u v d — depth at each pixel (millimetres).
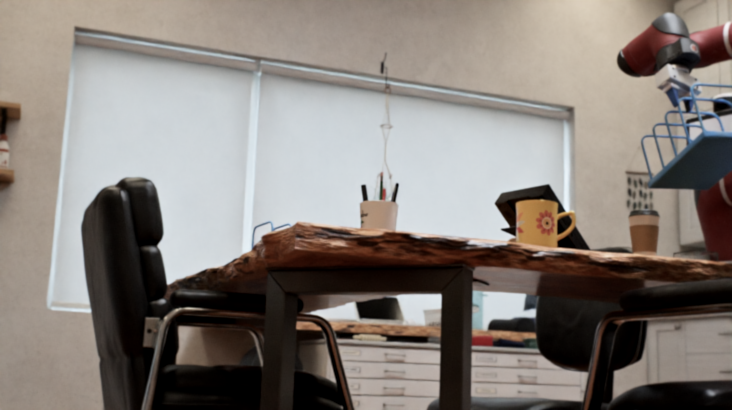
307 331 4356
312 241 1593
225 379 2216
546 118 5353
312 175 4767
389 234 1638
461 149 5114
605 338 1861
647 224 1921
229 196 4588
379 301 4649
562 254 1768
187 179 4523
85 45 4442
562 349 2740
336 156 4832
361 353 4087
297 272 1845
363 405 4052
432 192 5006
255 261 1896
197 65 4632
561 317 2762
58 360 4098
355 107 4916
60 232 4267
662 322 5146
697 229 5290
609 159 5368
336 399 2338
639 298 1732
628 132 5449
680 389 1759
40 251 4141
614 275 1822
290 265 1820
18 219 4128
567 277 1853
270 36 4709
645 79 5557
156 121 4511
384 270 1766
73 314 4151
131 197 2196
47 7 4320
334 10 4865
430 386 4178
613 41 5513
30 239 4134
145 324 2118
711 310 1570
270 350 1839
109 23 4416
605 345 1864
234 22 4650
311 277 1829
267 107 4734
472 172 5117
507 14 5264
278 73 4749
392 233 1639
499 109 5245
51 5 4328
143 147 4468
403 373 4142
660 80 2169
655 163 5487
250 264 1948
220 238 4538
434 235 1673
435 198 5007
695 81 2186
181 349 4303
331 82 4857
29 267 4114
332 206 4781
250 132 4747
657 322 5187
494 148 5193
